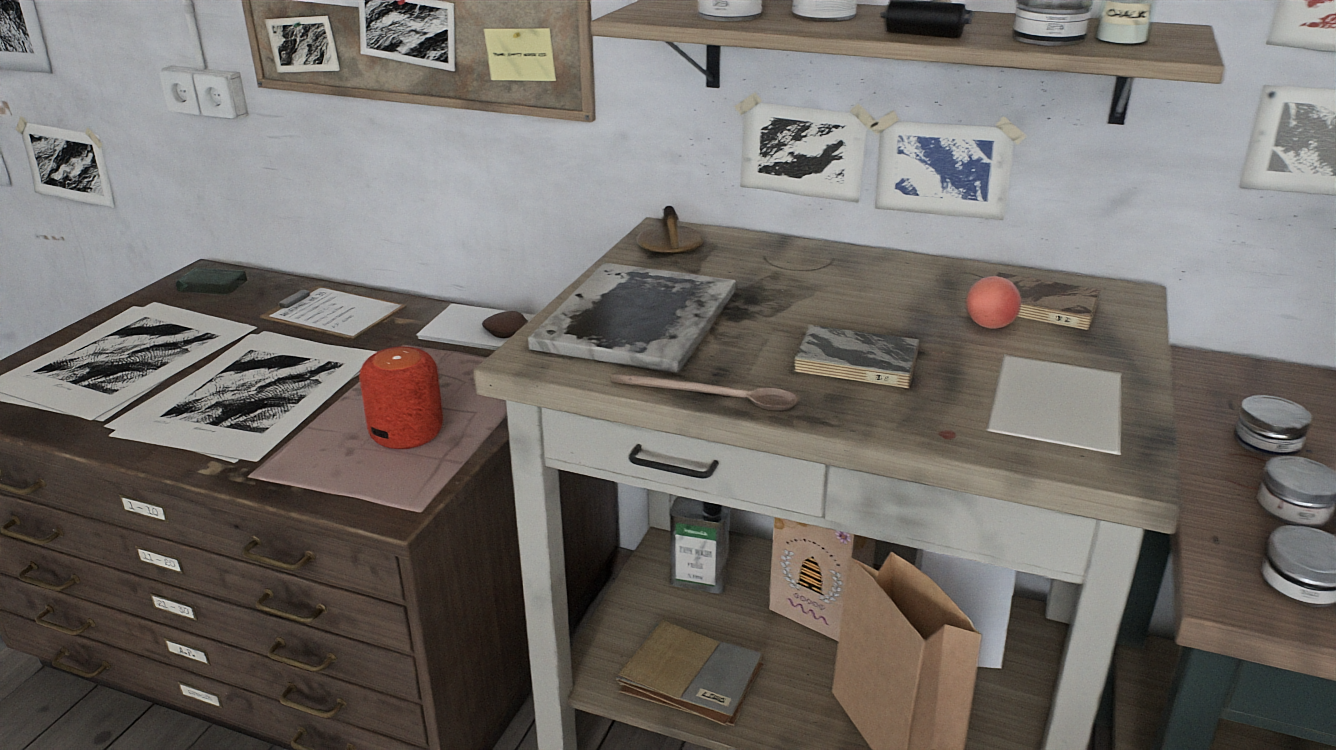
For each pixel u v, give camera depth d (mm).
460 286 2181
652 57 1804
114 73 2255
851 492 1337
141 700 2041
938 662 1526
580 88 1863
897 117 1699
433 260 2175
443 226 2126
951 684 1550
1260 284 1618
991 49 1351
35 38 2284
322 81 2054
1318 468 1293
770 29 1466
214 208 2329
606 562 2274
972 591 1730
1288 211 1558
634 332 1468
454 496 1580
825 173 1783
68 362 1937
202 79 2124
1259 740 1694
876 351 1411
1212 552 1231
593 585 2280
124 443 1703
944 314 1561
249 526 1603
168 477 1618
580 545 2115
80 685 2076
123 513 1707
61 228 2538
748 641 1866
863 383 1381
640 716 1716
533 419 1466
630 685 1757
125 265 2517
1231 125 1533
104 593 1839
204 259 2369
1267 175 1541
